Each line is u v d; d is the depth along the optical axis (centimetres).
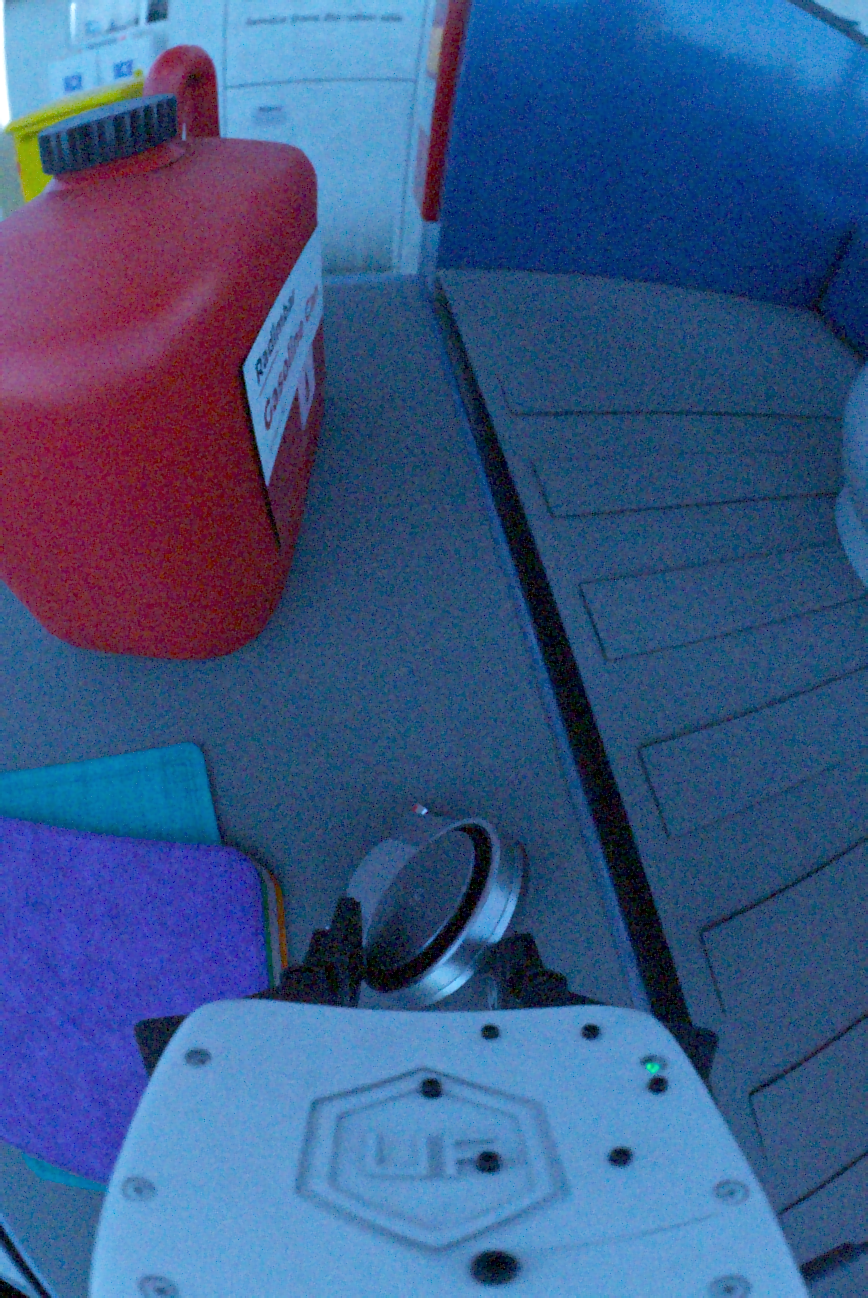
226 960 18.7
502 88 47.1
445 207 58.3
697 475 46.7
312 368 34.6
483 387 49.8
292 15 108.9
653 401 52.6
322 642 31.5
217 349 17.7
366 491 39.3
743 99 50.7
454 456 43.0
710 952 23.1
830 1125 14.9
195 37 103.3
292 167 24.4
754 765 30.7
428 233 67.9
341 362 48.5
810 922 24.2
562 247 66.3
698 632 36.4
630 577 38.4
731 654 36.1
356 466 40.7
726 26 42.0
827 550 44.0
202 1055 5.7
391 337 52.2
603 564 39.2
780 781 30.1
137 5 517.7
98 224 14.6
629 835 28.0
